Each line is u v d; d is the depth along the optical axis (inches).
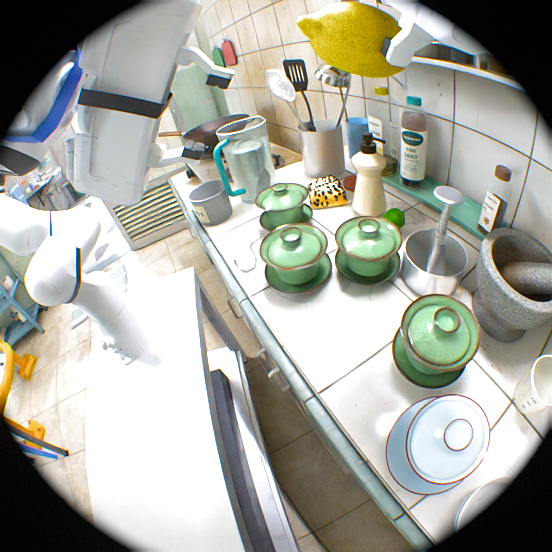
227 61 45.80
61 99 4.95
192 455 18.04
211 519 14.03
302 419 41.09
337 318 15.71
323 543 25.44
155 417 20.72
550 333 10.81
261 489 29.33
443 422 8.03
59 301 16.21
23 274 63.85
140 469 17.21
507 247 12.28
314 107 34.19
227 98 59.55
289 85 18.45
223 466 17.63
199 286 33.79
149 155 7.84
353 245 15.53
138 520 13.62
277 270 16.45
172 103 57.32
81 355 58.04
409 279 15.67
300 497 31.84
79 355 58.14
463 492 7.36
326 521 28.19
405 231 19.50
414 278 15.13
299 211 20.51
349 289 16.94
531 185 13.53
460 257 14.28
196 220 25.93
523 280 10.05
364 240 15.25
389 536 23.84
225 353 45.76
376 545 23.25
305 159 26.30
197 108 68.28
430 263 14.34
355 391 12.57
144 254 81.65
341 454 10.69
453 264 14.06
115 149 7.06
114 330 22.77
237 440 32.69
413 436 8.33
